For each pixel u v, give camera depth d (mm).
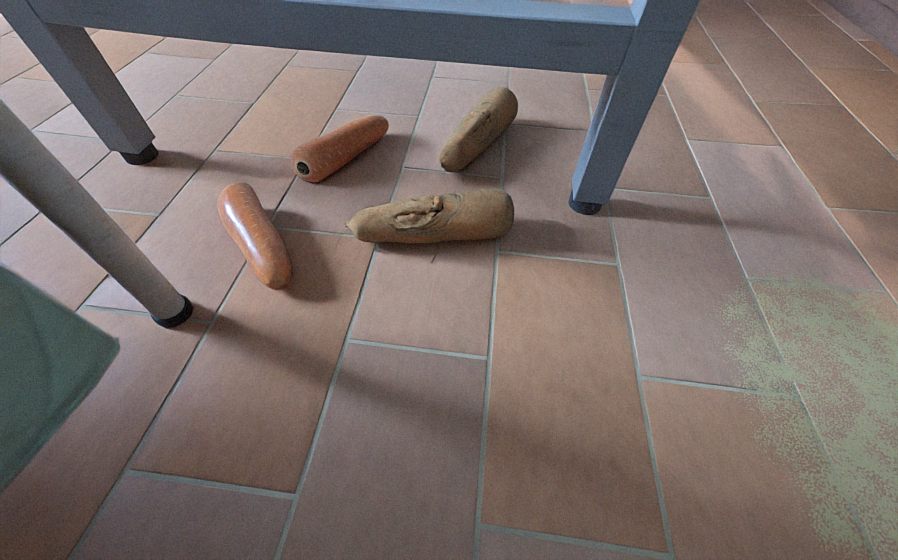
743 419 362
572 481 328
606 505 318
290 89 725
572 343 408
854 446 351
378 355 397
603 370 390
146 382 375
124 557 293
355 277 457
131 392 369
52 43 452
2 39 815
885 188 570
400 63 797
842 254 491
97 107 509
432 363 392
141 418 354
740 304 442
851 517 317
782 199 554
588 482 328
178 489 320
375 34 390
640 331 418
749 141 642
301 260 472
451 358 396
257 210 461
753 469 337
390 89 730
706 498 322
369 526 306
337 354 397
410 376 383
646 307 437
